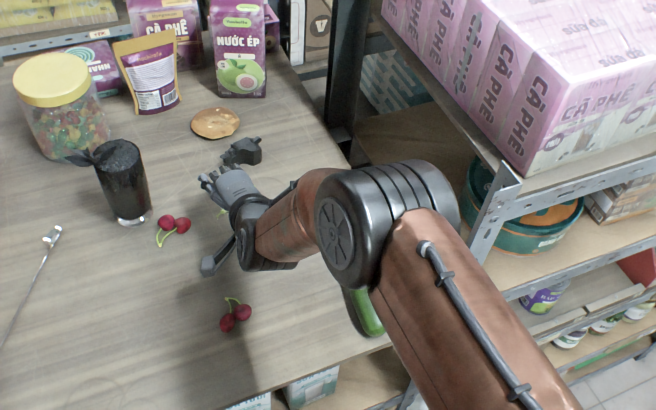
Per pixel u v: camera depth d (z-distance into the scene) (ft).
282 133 3.663
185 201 3.261
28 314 2.764
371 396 3.714
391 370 3.833
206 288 2.918
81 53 3.803
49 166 3.354
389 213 1.383
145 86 3.505
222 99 3.825
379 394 3.726
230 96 3.824
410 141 3.726
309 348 2.752
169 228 3.086
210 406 2.550
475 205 3.130
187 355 2.690
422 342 1.260
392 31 2.960
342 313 2.881
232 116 3.654
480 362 1.162
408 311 1.292
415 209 1.404
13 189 3.231
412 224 1.366
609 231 3.364
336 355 2.739
